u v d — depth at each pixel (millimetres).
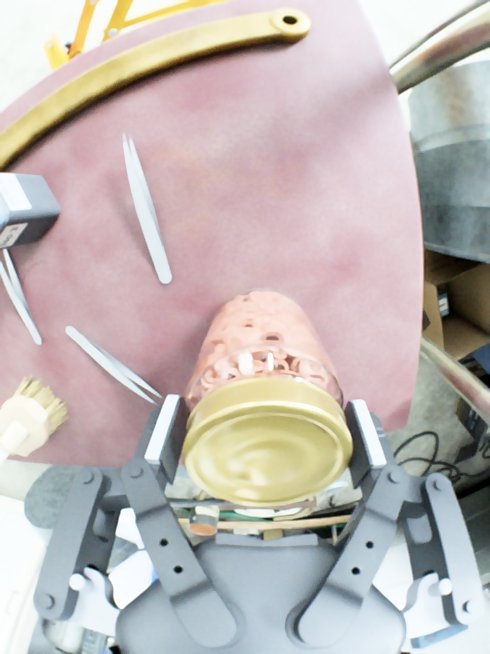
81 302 205
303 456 98
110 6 325
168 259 189
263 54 115
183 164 157
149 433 103
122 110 134
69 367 237
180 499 1330
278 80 126
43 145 139
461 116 259
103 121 137
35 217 141
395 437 1154
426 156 397
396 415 258
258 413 86
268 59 117
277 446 95
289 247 184
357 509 87
